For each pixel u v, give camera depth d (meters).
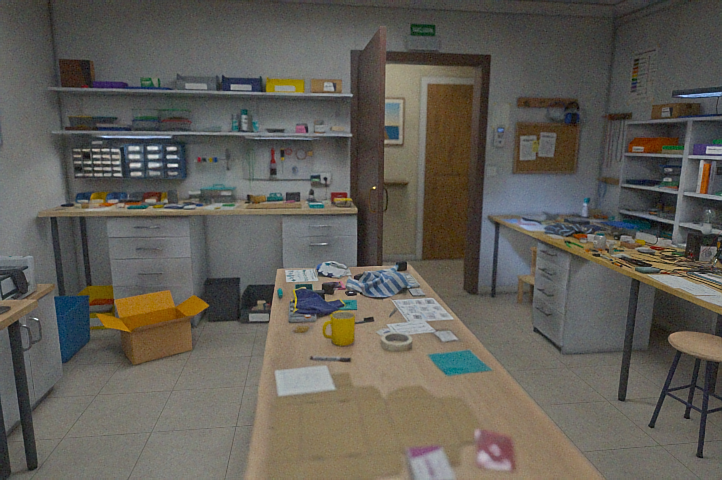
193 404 2.594
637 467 2.124
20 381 1.987
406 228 5.679
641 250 2.947
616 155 4.224
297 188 4.100
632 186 3.485
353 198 4.174
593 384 2.849
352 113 4.036
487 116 4.197
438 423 1.129
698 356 2.164
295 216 3.574
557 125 4.292
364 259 3.727
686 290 2.173
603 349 3.278
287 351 1.512
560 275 3.214
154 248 3.439
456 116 5.477
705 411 2.184
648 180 3.604
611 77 4.274
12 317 1.834
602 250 2.936
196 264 3.704
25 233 3.231
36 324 2.461
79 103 3.745
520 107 4.230
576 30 4.168
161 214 3.411
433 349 1.537
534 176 4.368
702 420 2.190
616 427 2.421
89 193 3.861
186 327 3.211
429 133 5.478
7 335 2.216
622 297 3.221
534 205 4.422
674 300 3.597
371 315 1.830
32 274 2.450
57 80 3.697
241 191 4.042
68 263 3.826
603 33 4.205
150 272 3.508
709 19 3.252
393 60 4.007
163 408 2.552
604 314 3.227
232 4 3.762
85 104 3.755
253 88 3.646
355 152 4.101
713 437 2.346
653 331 3.659
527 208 4.418
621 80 4.143
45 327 2.547
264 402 1.218
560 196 4.440
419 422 1.132
